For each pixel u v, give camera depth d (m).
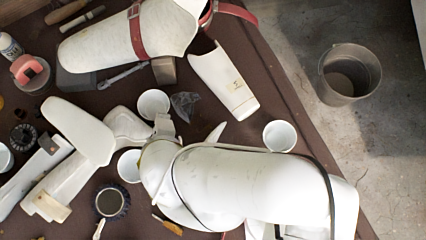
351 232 0.457
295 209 0.409
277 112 0.986
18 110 1.006
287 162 0.418
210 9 0.986
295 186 0.406
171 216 0.602
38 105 1.013
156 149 0.603
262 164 0.428
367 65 1.749
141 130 0.902
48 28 1.070
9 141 0.943
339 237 0.446
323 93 1.781
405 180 1.776
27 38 1.065
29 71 0.951
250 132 0.975
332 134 1.843
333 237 0.434
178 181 0.525
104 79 1.025
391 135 1.832
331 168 0.939
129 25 0.804
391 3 2.007
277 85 0.998
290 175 0.408
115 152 0.974
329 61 1.801
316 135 0.962
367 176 1.787
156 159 0.579
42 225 0.935
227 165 0.465
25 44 1.060
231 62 0.968
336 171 0.938
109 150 0.876
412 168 1.789
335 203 0.436
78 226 0.931
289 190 0.404
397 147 1.816
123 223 0.929
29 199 0.862
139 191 0.947
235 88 0.929
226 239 0.911
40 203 0.850
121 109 0.942
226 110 0.992
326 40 1.968
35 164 0.899
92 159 0.873
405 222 1.729
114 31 0.827
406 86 1.890
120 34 0.820
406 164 1.794
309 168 0.425
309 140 0.959
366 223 0.905
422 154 1.803
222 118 0.987
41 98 1.018
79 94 1.017
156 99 1.000
